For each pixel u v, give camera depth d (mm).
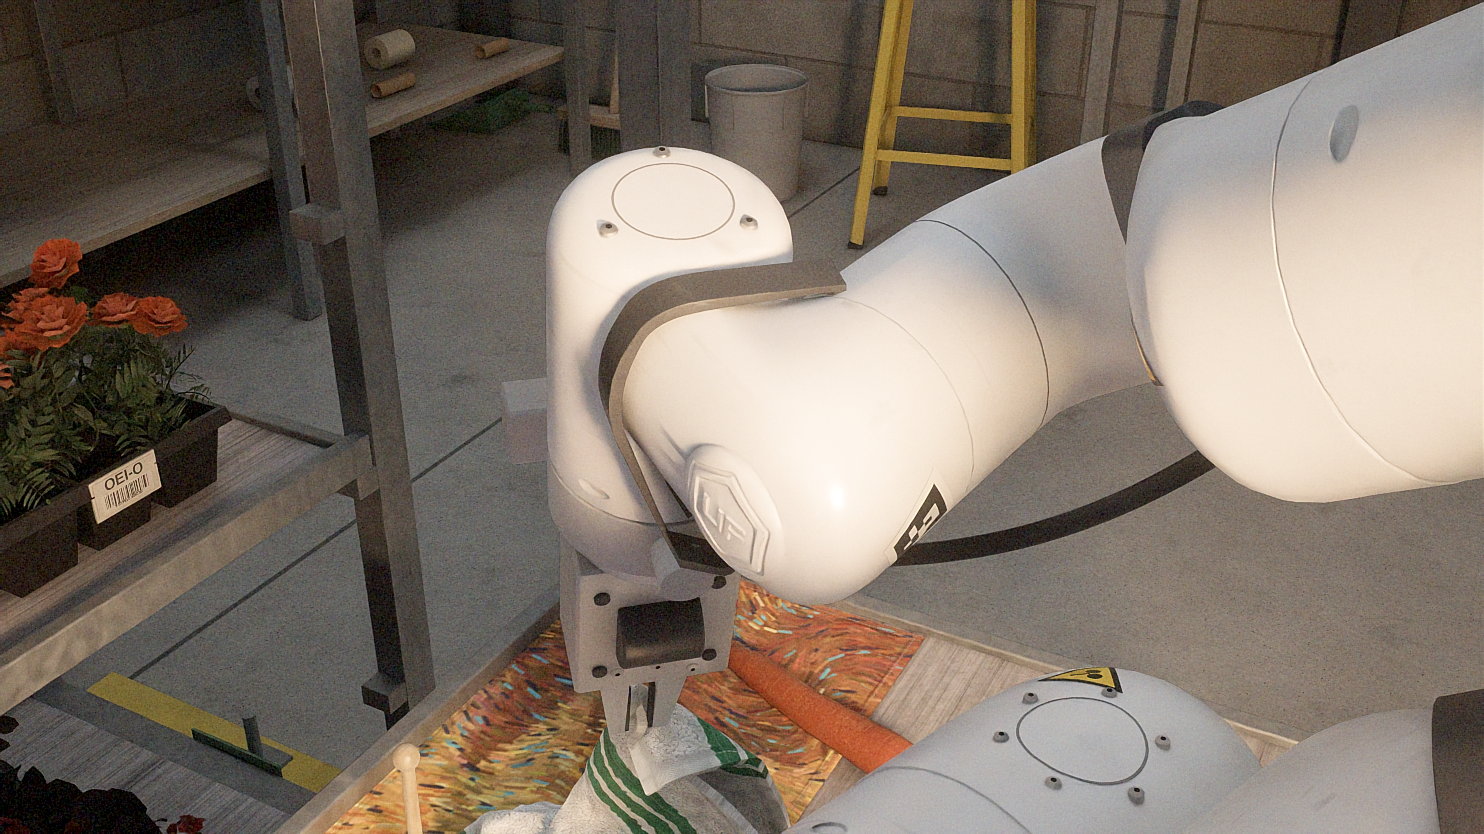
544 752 823
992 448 414
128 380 992
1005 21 3440
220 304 2899
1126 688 369
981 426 405
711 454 388
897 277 415
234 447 1125
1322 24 3114
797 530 377
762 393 381
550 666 890
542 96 4165
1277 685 1874
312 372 2640
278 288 2969
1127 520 2216
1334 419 265
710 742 643
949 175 3586
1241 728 839
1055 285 426
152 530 1023
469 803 787
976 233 431
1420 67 248
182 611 2005
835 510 374
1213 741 358
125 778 1443
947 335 402
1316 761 272
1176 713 362
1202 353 277
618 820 706
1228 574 2091
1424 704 1842
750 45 3787
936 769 344
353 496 1127
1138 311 289
